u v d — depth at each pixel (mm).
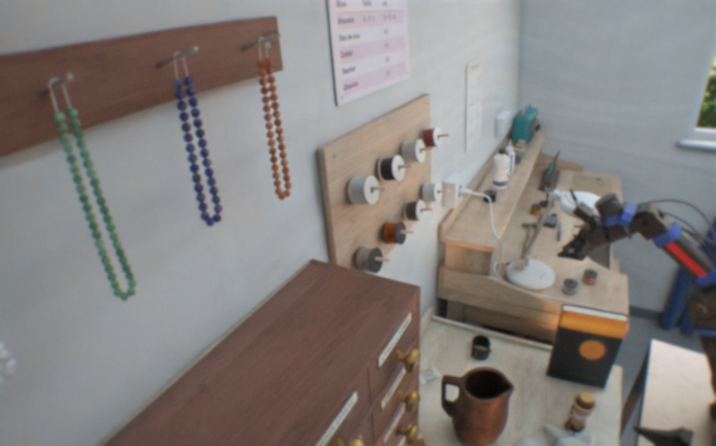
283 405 419
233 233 519
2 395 298
